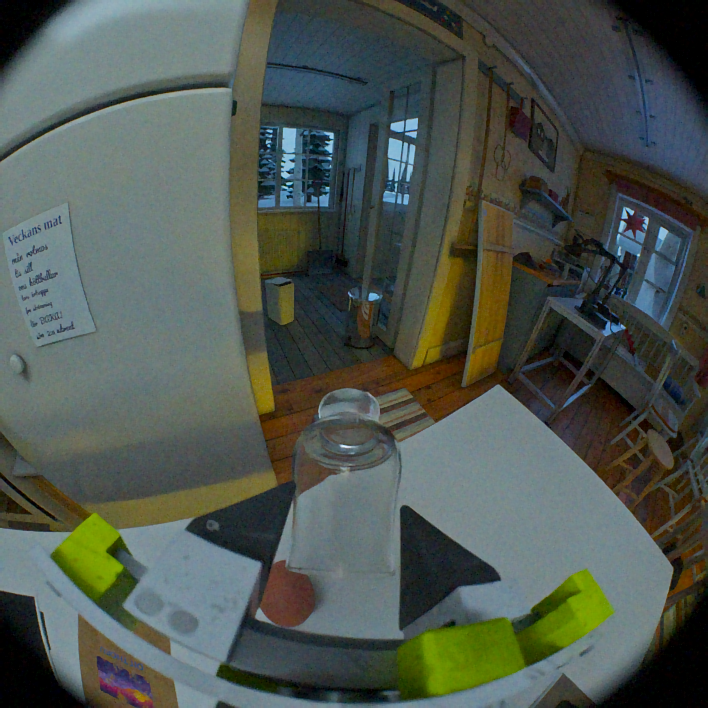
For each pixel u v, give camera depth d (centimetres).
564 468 31.0
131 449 31.4
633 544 12.5
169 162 16.4
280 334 195.3
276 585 15.7
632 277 135.7
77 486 27.7
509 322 159.2
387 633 14.4
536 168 120.4
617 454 96.6
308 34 67.5
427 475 32.8
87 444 26.0
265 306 235.0
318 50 87.3
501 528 24.4
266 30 32.7
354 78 130.4
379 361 176.1
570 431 121.5
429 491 30.5
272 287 191.7
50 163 7.9
